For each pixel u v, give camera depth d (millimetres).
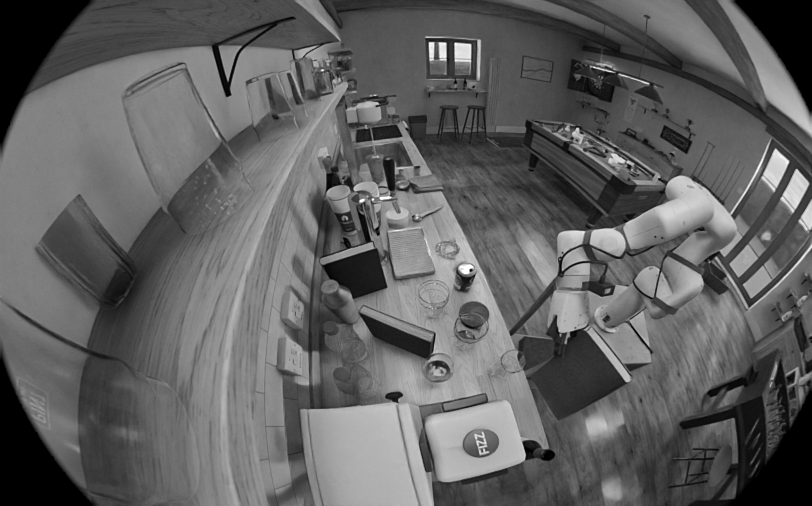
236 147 320
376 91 3514
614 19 914
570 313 431
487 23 2537
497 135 4329
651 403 944
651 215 341
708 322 1222
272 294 513
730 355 831
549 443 976
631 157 2055
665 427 737
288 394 435
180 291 114
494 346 680
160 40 87
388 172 644
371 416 198
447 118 4152
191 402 66
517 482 813
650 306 448
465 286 792
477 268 898
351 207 707
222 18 130
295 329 590
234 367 89
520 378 597
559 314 438
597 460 778
